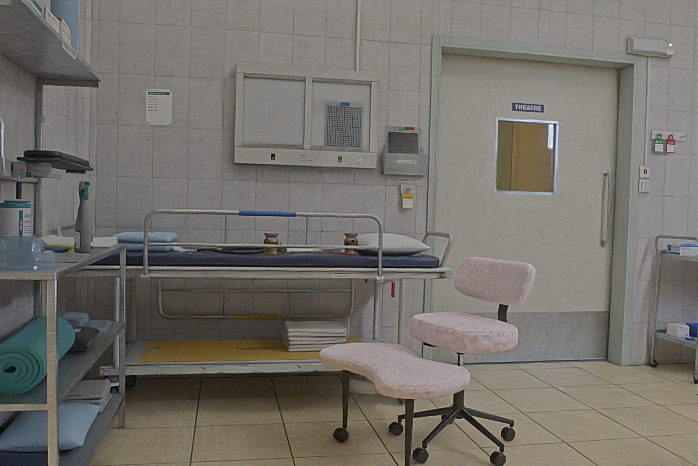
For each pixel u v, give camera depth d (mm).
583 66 4317
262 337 3809
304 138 3718
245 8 3700
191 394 3411
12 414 2447
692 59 4302
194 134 3677
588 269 4394
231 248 3425
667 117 4284
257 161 3671
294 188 3806
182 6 3630
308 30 3778
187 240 3697
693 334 4170
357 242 3346
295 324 3510
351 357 2626
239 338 3783
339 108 3763
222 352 3309
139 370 3024
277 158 3693
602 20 4153
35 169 2123
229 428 2907
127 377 3473
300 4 3762
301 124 3723
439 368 2465
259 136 3679
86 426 2276
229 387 3565
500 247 4256
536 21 4062
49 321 1659
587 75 4326
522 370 4119
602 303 4428
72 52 2247
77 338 2261
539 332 4341
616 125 4386
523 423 3079
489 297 2820
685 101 4305
